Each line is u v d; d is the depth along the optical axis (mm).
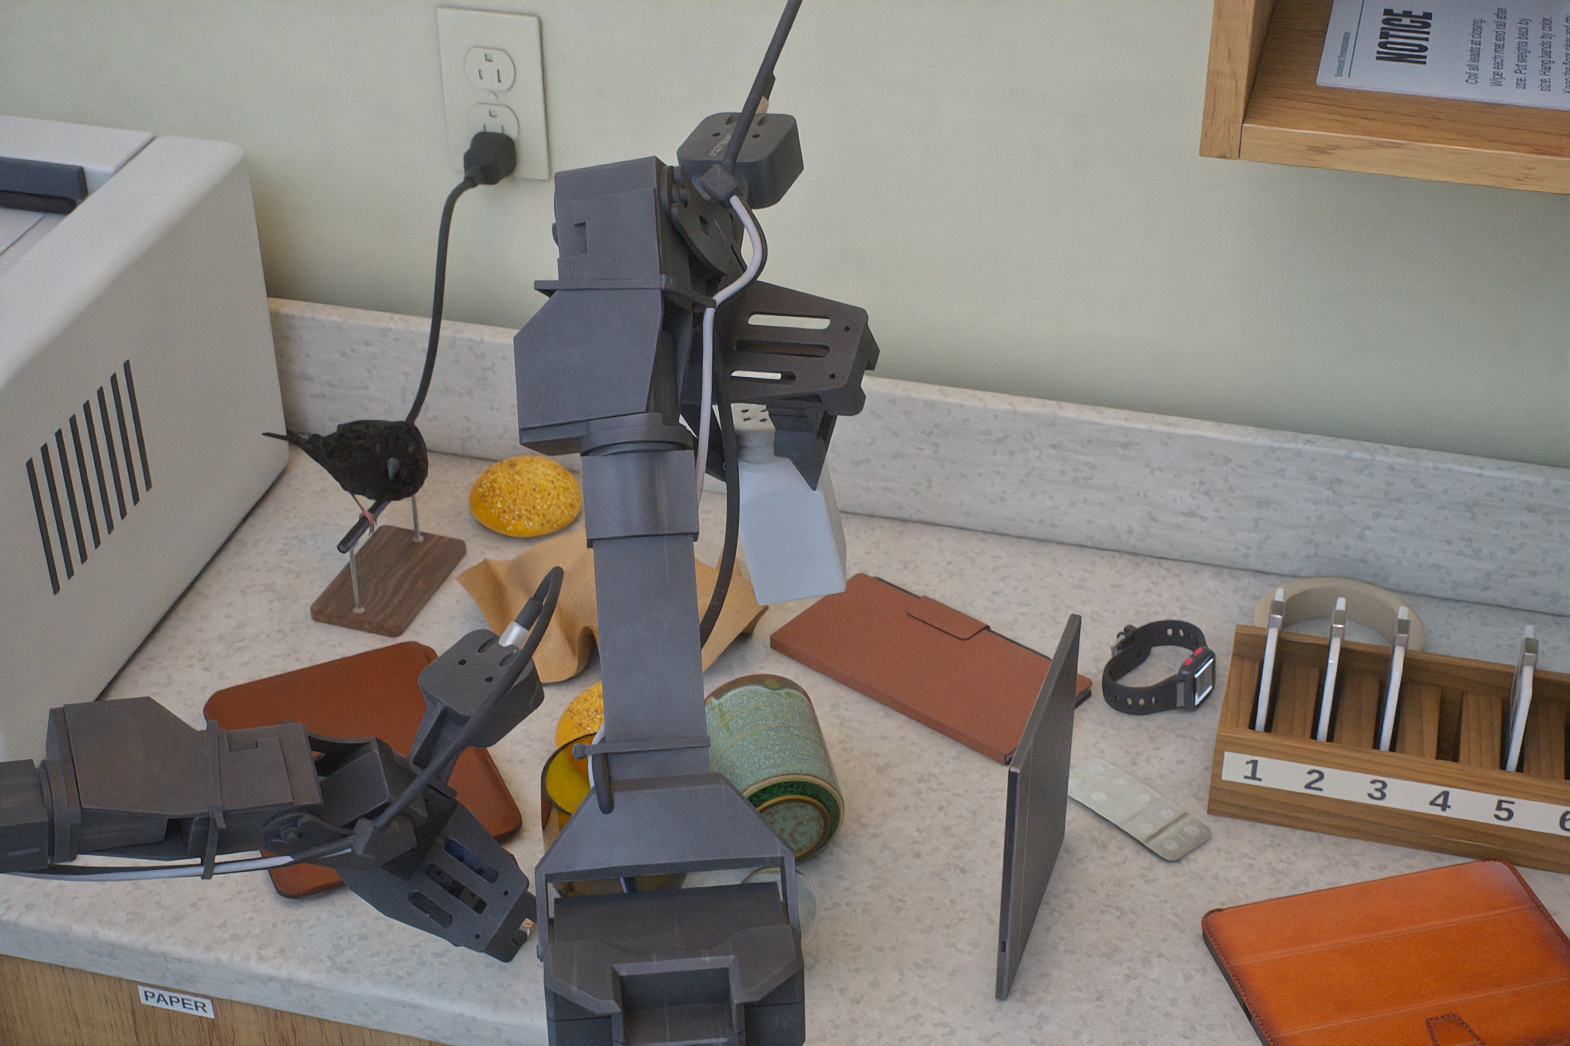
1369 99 1175
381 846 1129
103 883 1330
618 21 1522
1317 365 1524
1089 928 1296
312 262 1686
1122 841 1354
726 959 900
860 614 1518
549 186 1601
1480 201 1437
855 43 1487
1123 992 1257
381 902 1186
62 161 1518
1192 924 1298
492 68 1557
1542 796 1305
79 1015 1382
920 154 1517
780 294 1079
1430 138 1138
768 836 943
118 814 1062
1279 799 1353
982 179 1515
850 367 1047
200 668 1491
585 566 1495
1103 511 1575
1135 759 1413
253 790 1082
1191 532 1566
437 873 1197
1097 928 1296
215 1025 1355
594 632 1455
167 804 1065
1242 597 1547
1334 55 1216
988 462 1577
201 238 1496
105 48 1634
